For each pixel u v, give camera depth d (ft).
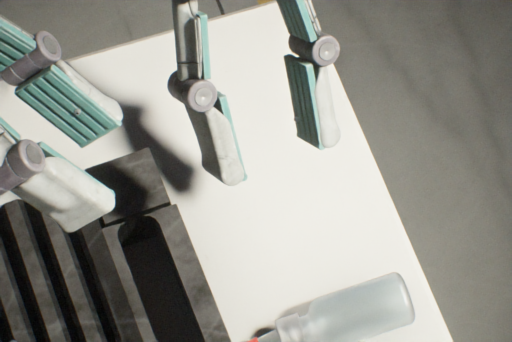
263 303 2.223
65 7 5.749
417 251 5.305
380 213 2.301
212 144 1.945
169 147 2.344
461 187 5.432
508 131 5.550
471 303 5.216
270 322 2.209
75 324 2.109
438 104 5.596
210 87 1.904
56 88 1.841
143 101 2.382
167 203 2.181
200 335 2.121
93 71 2.405
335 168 2.335
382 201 2.311
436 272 5.268
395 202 5.395
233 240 2.271
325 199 2.309
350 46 5.706
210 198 2.303
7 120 2.357
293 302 2.226
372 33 5.737
